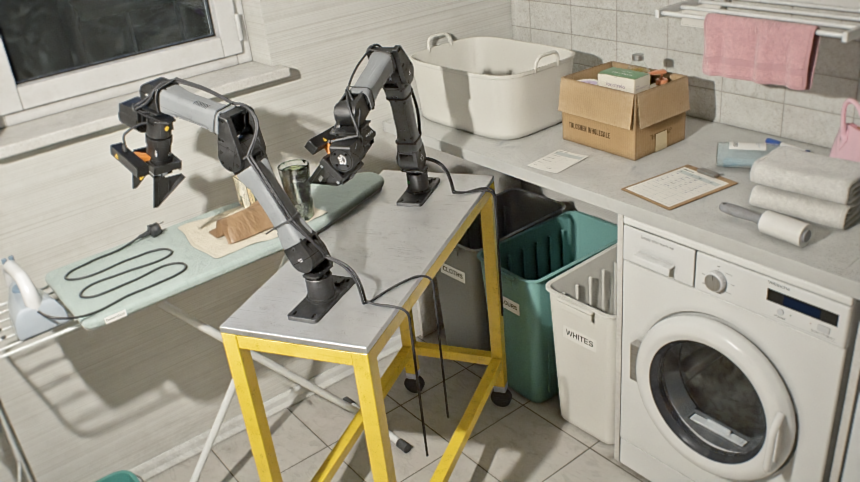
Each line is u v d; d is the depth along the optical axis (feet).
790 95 7.056
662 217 6.086
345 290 5.876
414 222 6.864
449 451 7.250
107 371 7.709
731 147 6.654
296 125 8.205
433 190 7.445
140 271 6.290
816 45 5.612
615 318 7.238
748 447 6.450
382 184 7.531
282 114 8.066
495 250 7.877
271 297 5.937
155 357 7.993
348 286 5.913
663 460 7.224
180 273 6.174
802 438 5.861
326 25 8.068
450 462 7.119
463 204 7.099
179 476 8.275
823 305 5.311
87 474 7.899
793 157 5.933
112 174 7.165
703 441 6.695
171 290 6.002
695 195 6.308
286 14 7.757
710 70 6.282
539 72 7.691
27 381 7.234
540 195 9.815
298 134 8.253
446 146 8.045
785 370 5.777
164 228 6.915
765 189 5.929
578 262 8.228
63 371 7.426
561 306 7.647
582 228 9.301
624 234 6.599
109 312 5.751
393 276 6.042
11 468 7.378
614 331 7.355
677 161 7.005
